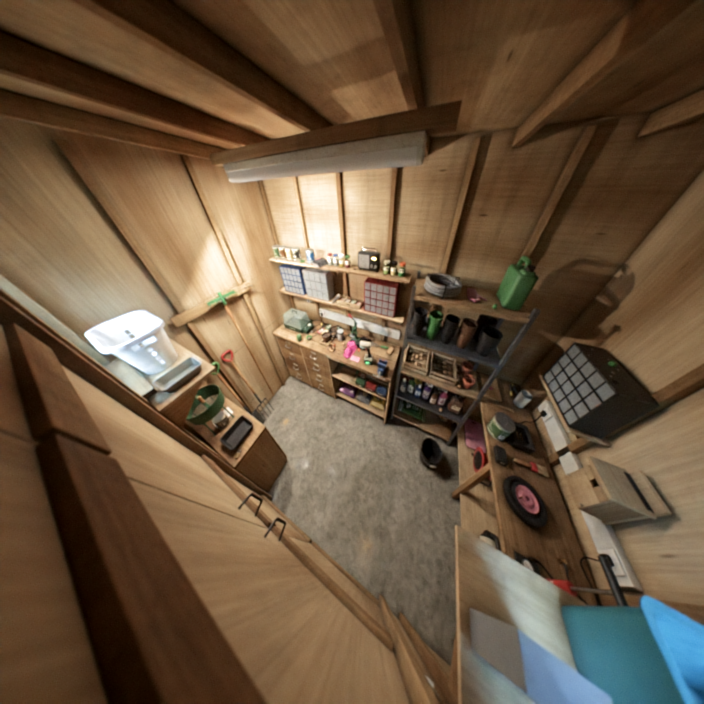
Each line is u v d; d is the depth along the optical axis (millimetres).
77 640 115
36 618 110
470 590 450
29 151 798
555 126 887
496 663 317
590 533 880
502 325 1519
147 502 296
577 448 1036
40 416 249
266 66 559
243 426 1611
